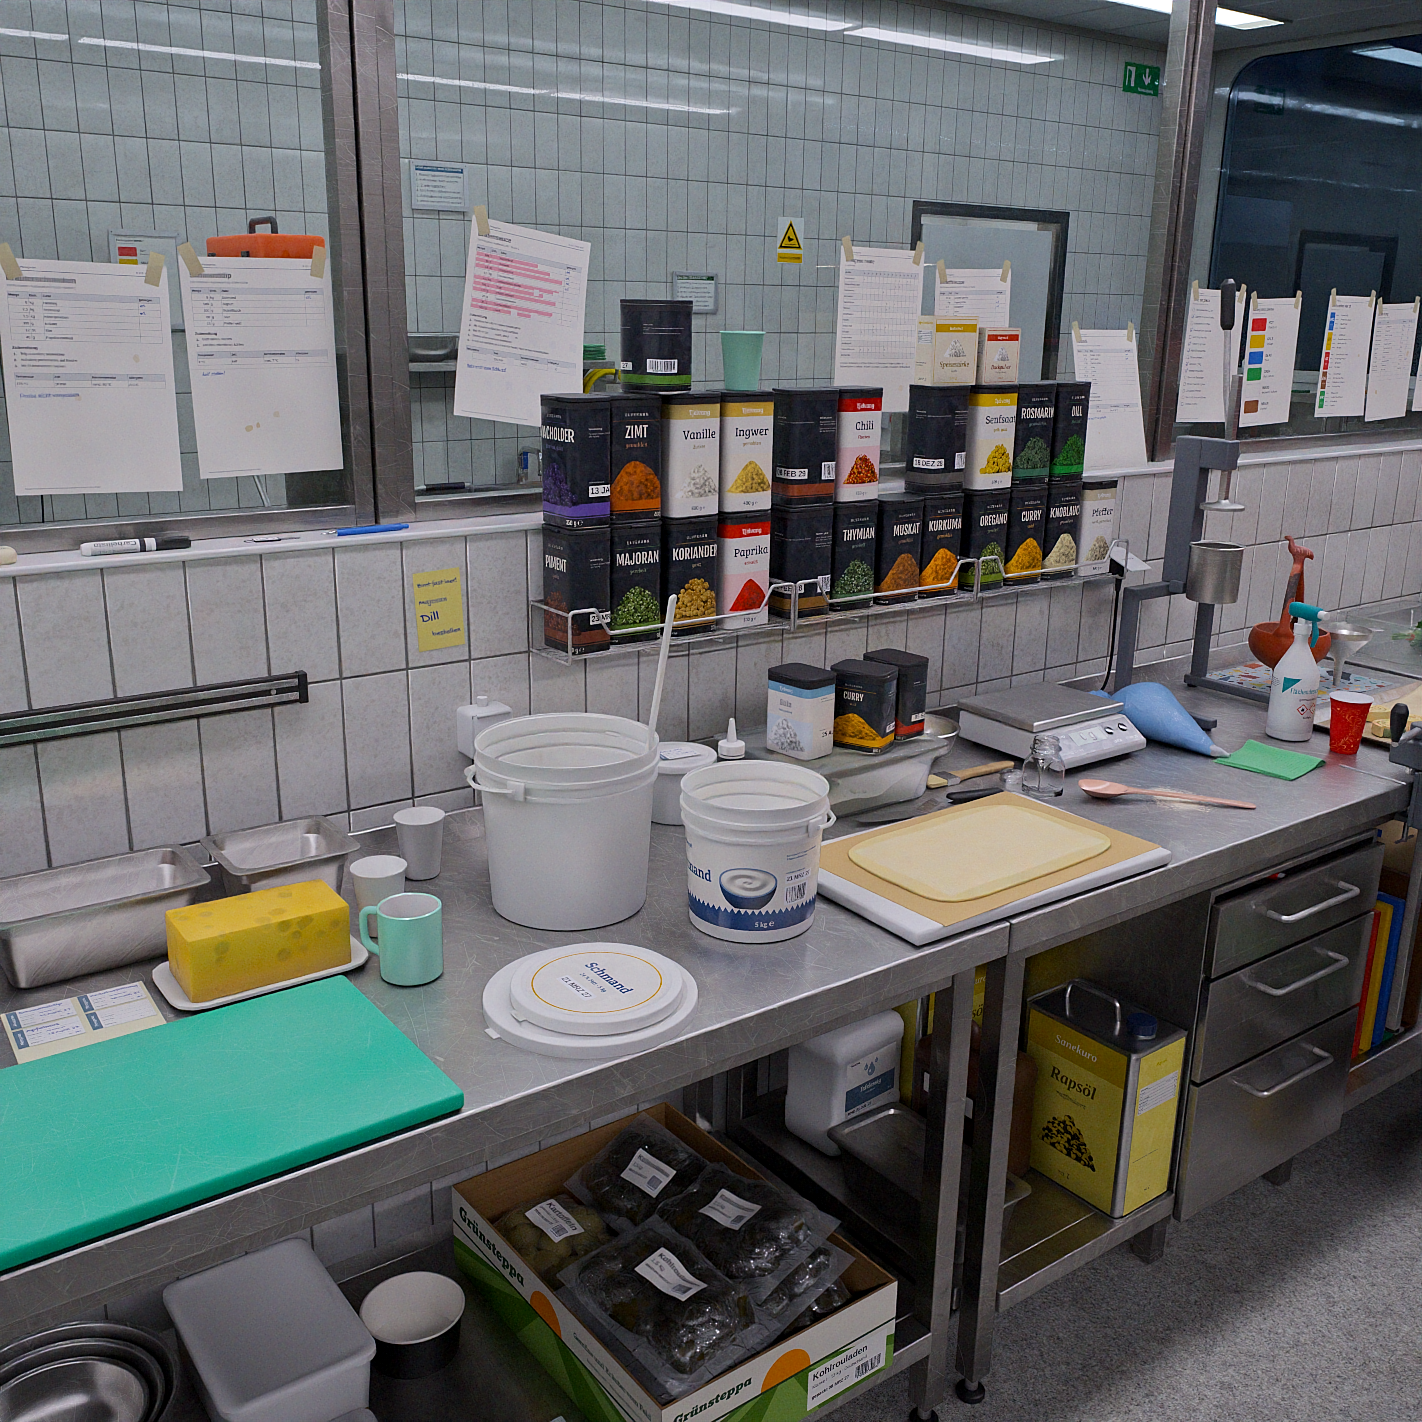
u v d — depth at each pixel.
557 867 1.841
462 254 5.323
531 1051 1.573
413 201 5.150
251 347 1.951
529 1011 1.603
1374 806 2.469
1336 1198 2.743
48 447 1.827
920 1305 2.102
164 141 4.619
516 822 1.836
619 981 1.674
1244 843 2.238
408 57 5.027
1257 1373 2.287
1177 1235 2.625
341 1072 1.483
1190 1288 2.483
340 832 1.936
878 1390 2.238
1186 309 7.914
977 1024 2.428
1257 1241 2.612
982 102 6.690
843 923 1.912
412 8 4.995
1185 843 2.220
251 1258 2.047
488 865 2.088
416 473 5.421
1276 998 2.444
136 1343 1.900
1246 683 3.178
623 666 2.328
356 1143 1.387
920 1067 2.459
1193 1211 2.447
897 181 6.495
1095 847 2.121
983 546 2.636
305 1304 1.956
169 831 1.937
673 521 2.201
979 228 6.895
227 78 4.688
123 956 1.746
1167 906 2.347
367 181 1.962
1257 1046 2.444
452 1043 1.587
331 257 2.007
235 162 4.764
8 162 4.370
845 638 2.614
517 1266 2.021
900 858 2.066
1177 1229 2.642
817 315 6.402
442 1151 1.443
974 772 2.511
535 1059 1.557
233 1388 1.804
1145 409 3.125
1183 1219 2.432
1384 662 3.395
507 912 1.900
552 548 2.126
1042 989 2.609
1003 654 2.892
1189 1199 2.428
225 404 1.947
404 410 2.086
